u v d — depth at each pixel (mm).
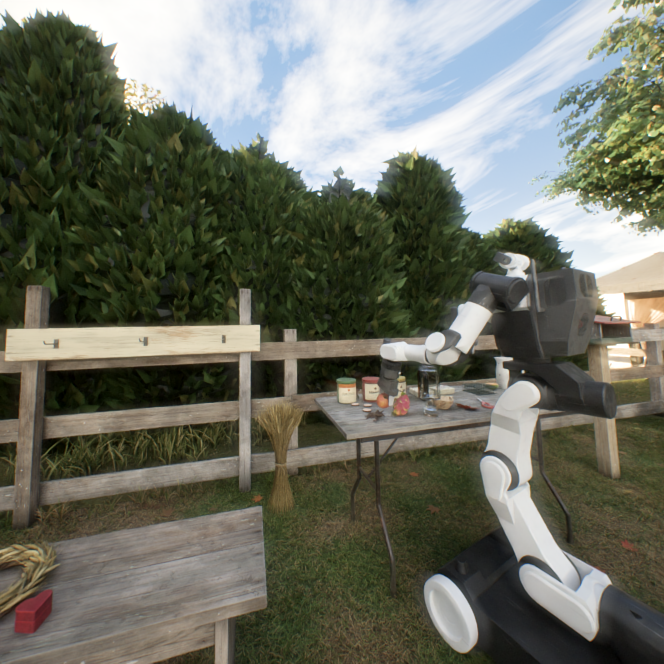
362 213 3345
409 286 3730
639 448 2531
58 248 2596
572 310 871
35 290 1762
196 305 2677
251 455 2109
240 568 846
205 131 3225
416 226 3670
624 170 6330
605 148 6282
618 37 6158
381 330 2864
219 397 2872
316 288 2972
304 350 2273
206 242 2812
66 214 2576
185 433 2572
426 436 2491
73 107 2829
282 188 3673
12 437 1758
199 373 2696
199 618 717
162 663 970
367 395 1634
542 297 941
